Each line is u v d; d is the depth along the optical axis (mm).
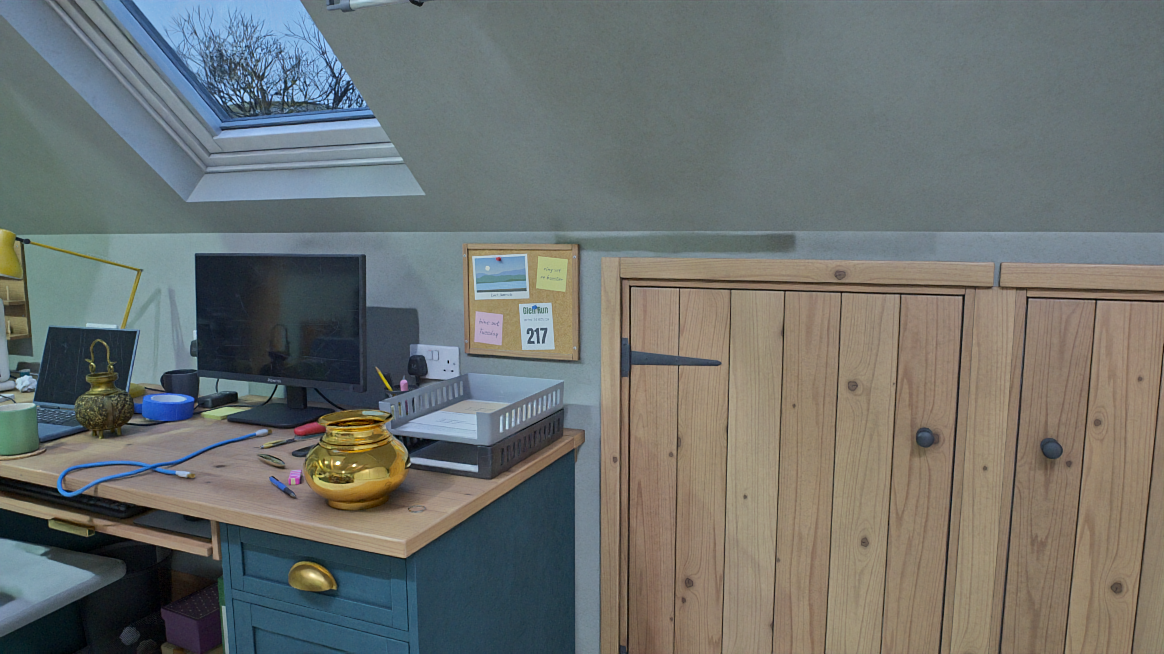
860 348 1556
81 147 1988
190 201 2082
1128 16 1039
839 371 1578
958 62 1167
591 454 1818
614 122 1453
